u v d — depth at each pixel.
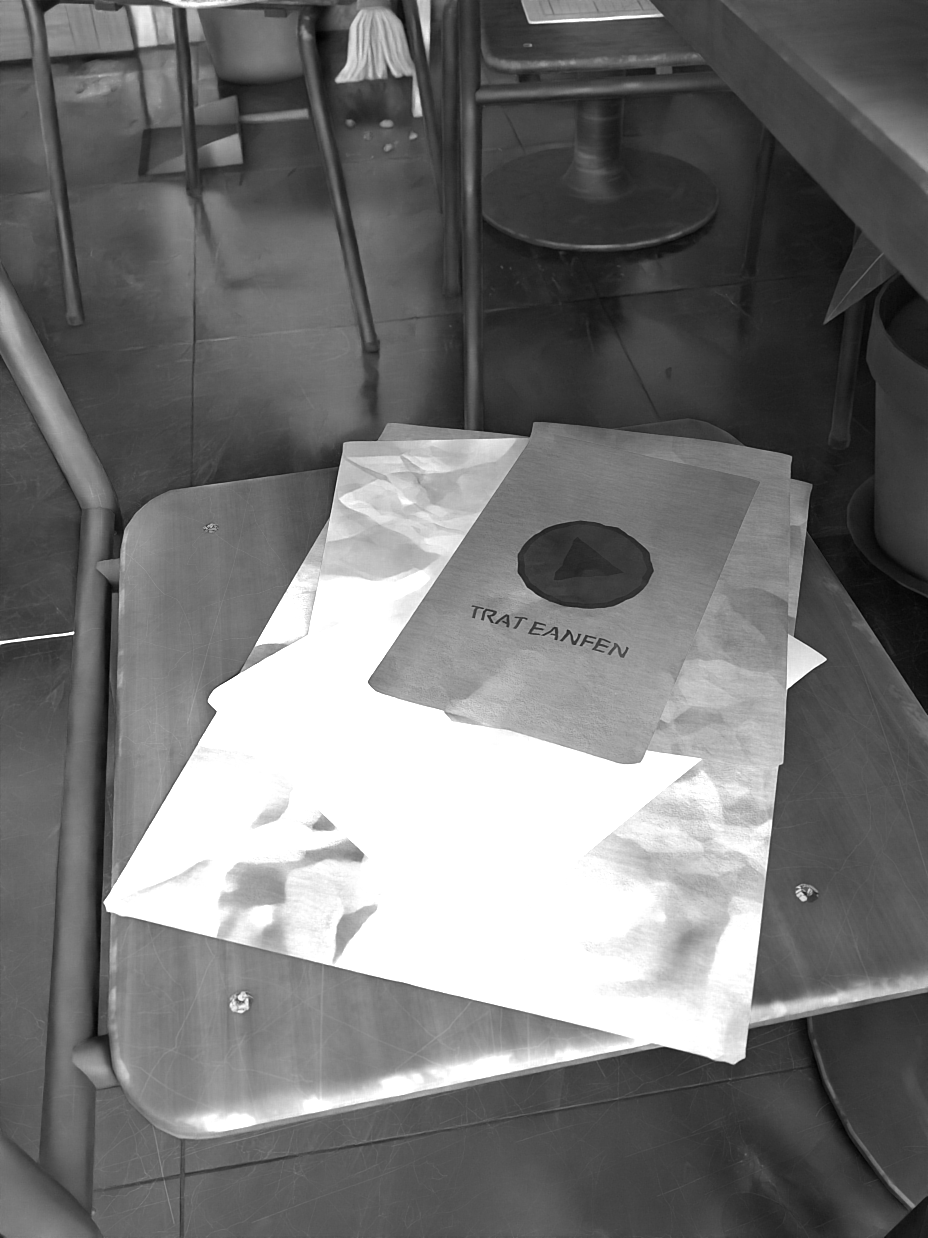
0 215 2.084
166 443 1.553
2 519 1.445
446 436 0.742
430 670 0.585
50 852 1.080
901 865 0.500
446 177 1.676
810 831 0.514
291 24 2.462
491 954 0.474
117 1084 0.468
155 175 2.191
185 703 0.581
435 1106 0.897
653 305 1.781
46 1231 0.395
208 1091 0.437
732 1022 0.449
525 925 0.483
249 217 2.047
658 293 1.807
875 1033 0.904
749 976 0.463
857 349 1.424
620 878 0.498
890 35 0.377
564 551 0.647
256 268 1.907
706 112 2.334
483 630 0.604
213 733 0.564
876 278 1.030
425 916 0.488
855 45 0.371
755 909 0.485
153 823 0.527
